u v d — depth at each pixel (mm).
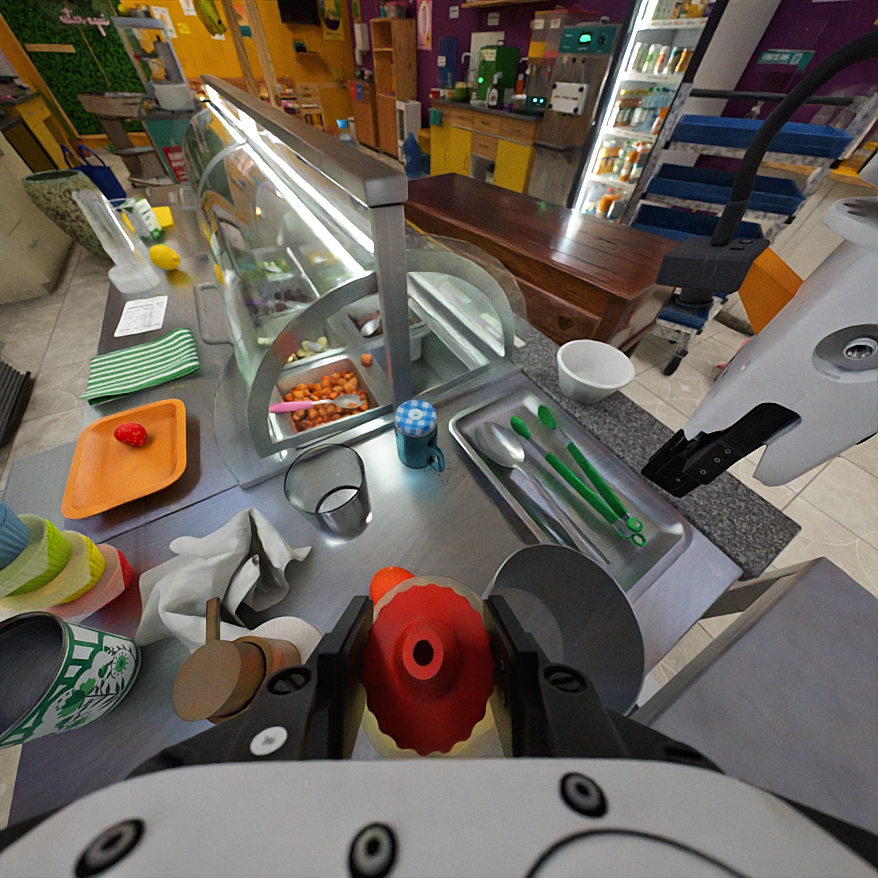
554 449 436
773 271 140
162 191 1181
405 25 4427
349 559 338
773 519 372
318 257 870
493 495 391
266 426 367
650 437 450
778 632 360
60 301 2339
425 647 72
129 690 266
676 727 307
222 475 402
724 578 333
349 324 630
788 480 142
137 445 414
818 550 1247
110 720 254
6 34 4392
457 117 3643
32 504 1301
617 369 488
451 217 1232
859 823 270
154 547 342
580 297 987
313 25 5730
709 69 1917
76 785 231
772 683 330
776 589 417
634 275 931
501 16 3365
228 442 435
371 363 550
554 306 1066
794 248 1858
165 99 2168
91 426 424
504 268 1161
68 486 366
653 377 1910
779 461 139
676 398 1795
